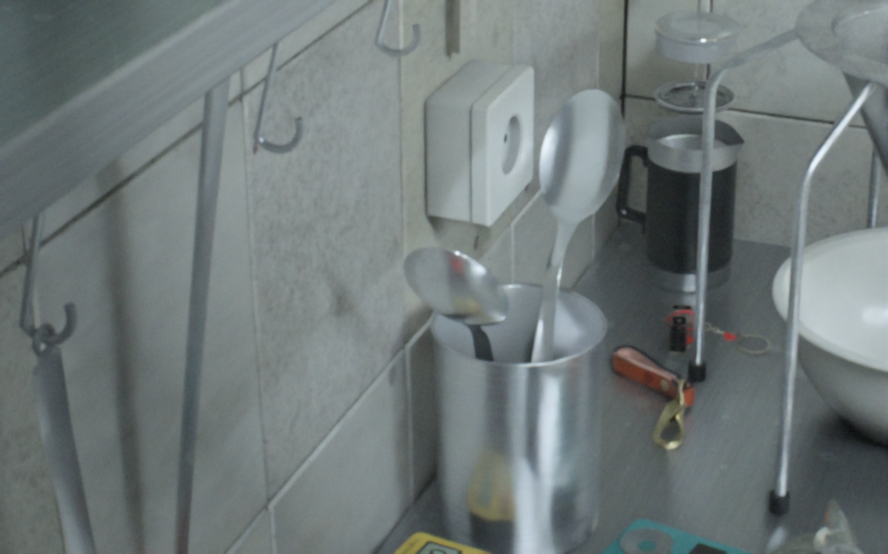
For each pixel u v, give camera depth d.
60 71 0.413
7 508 0.778
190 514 0.881
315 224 1.066
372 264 1.156
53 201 0.393
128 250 0.862
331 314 1.103
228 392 0.981
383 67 1.135
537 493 1.190
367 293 1.153
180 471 0.857
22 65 0.416
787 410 1.244
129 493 0.885
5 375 0.768
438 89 1.223
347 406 1.142
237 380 0.990
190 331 0.827
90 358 0.838
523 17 1.374
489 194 1.213
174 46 0.436
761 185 1.653
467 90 1.222
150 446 0.902
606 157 1.280
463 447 1.187
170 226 0.900
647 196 1.574
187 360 0.833
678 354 1.474
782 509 1.268
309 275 1.066
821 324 1.431
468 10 1.214
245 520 1.017
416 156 1.204
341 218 1.101
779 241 1.666
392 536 1.226
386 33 1.133
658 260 1.574
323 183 1.070
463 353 1.252
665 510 1.271
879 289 1.465
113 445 0.866
